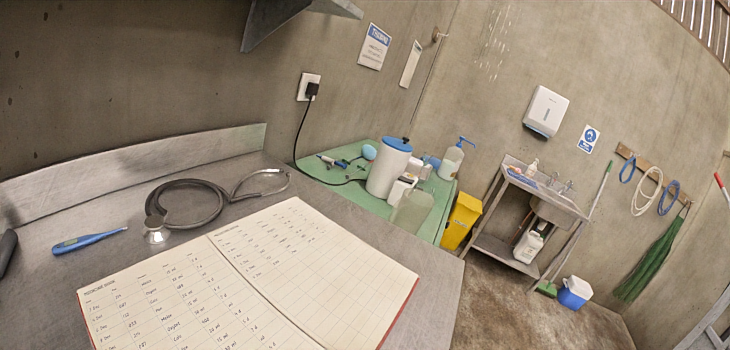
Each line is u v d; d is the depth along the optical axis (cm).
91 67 18.7
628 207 154.0
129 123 28.7
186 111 39.0
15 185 10.4
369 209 70.3
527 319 148.8
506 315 149.4
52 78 13.4
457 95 201.9
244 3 38.1
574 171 173.6
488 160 205.1
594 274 180.2
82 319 11.6
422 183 101.4
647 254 144.2
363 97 108.7
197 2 29.7
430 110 215.2
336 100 89.5
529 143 186.2
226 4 34.9
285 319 24.1
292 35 54.6
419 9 115.5
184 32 30.8
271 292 26.7
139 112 29.7
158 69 29.8
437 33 157.4
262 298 25.4
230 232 32.6
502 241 216.7
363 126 124.3
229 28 38.6
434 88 208.4
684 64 94.5
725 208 73.5
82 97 19.1
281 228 37.8
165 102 33.9
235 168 50.5
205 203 37.2
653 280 144.5
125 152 28.7
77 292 13.3
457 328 130.8
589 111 155.9
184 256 25.3
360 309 29.0
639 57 119.8
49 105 14.2
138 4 20.8
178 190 36.8
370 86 109.7
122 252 21.4
